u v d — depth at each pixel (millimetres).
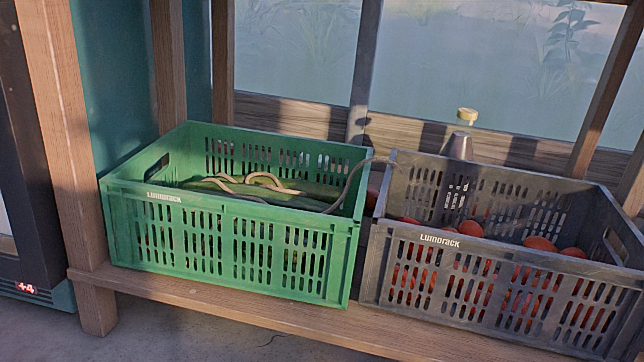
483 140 1178
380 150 1257
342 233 633
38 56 575
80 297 763
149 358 767
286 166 925
